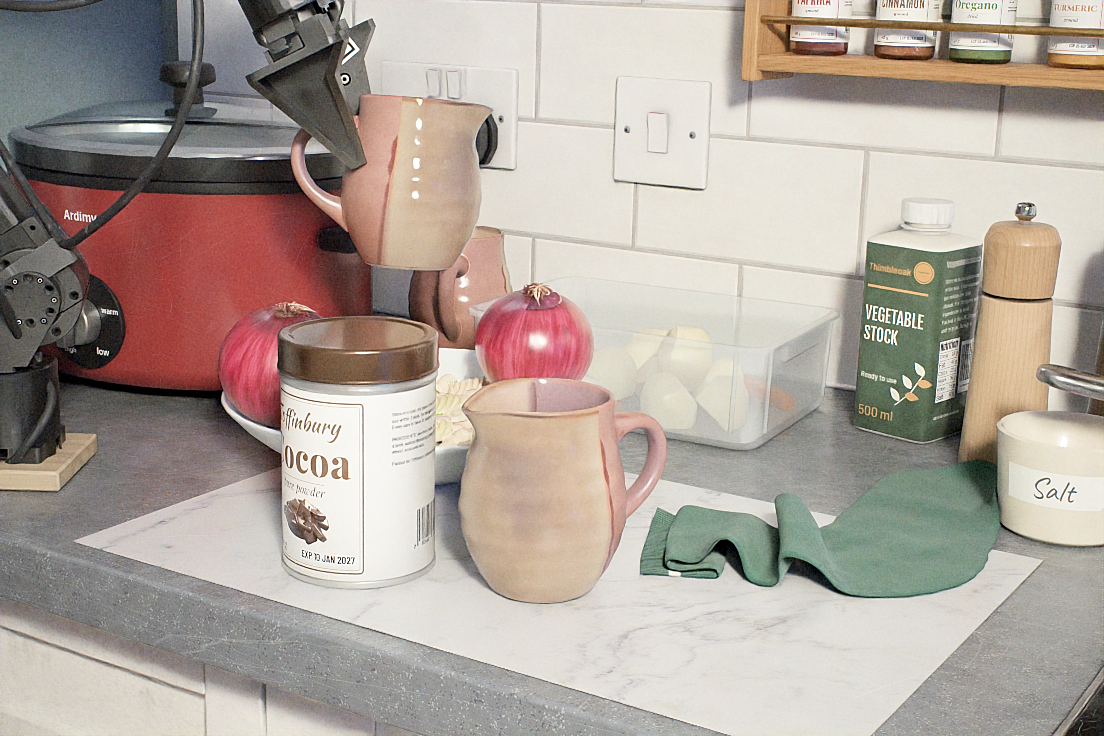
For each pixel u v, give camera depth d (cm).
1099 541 93.6
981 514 97.2
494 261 132.0
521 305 105.6
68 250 96.9
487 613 81.7
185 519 94.2
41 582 89.9
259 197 114.4
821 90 124.6
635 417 85.5
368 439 82.5
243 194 114.0
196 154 113.3
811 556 85.4
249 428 97.0
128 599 86.3
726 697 73.0
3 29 145.3
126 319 116.5
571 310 106.4
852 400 124.9
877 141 122.9
